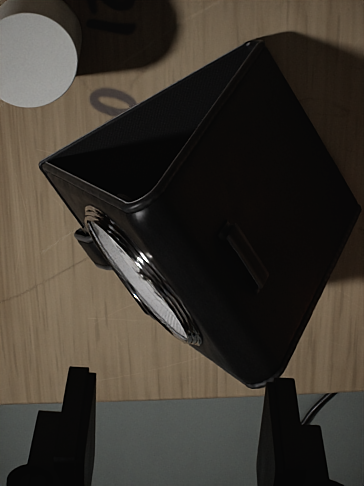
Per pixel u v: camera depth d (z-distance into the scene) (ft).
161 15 1.241
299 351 1.465
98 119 1.297
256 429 2.012
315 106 1.302
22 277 1.392
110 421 1.988
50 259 1.382
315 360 1.474
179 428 2.002
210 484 2.070
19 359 1.450
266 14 1.246
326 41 1.265
